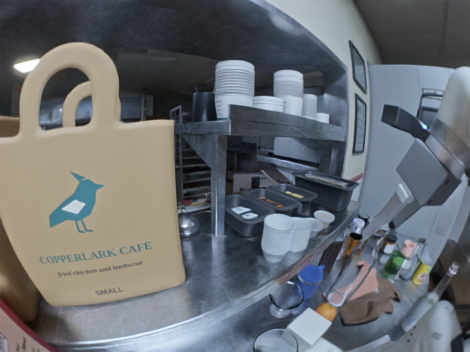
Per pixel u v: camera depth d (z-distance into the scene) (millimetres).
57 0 111
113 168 169
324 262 529
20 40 146
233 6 286
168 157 201
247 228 391
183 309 203
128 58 2016
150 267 217
